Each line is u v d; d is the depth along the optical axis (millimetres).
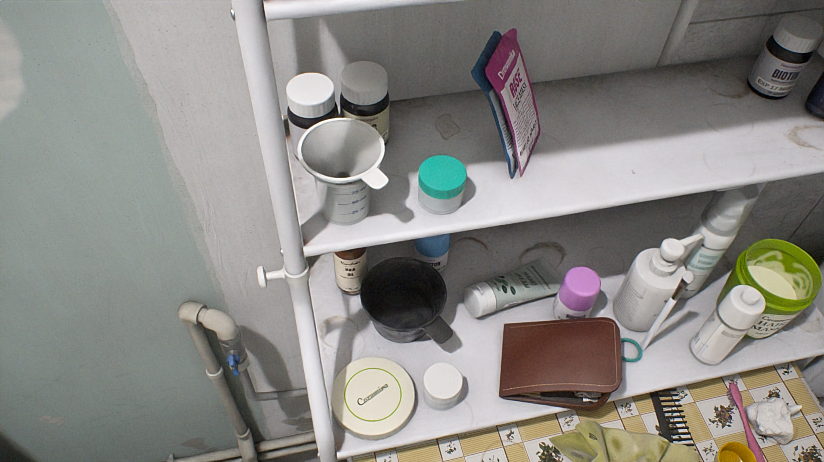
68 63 630
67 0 581
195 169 774
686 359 834
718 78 780
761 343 851
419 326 784
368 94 626
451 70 744
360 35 680
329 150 606
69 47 617
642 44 777
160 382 1142
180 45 643
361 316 856
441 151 693
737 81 777
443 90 764
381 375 788
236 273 949
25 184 733
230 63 671
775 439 820
